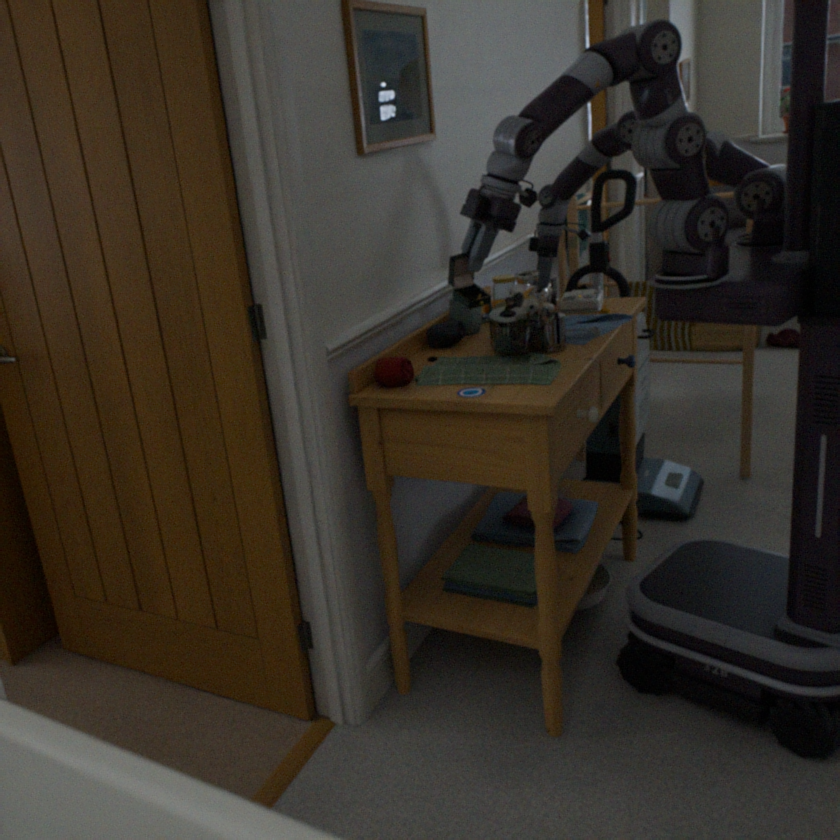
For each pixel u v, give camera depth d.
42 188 1.857
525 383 1.658
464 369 1.760
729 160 1.716
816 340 1.447
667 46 1.342
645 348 2.665
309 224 1.624
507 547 2.143
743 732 1.724
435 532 2.278
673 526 2.578
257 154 1.556
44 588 2.482
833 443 1.476
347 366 1.815
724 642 1.670
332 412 1.733
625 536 2.404
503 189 1.370
